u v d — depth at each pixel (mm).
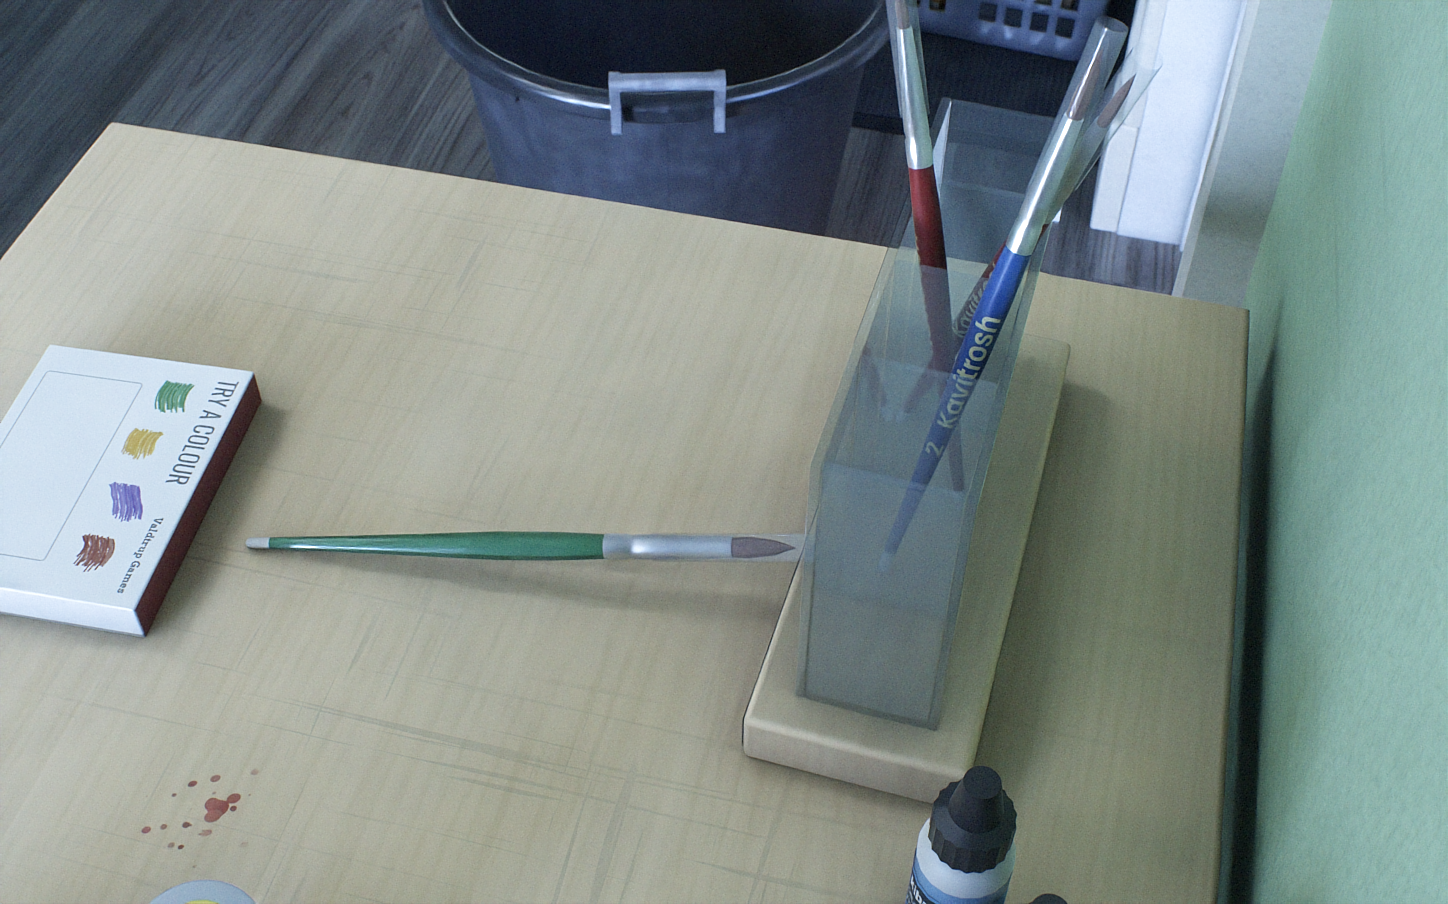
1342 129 566
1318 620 462
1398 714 359
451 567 541
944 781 471
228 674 511
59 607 515
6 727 497
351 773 488
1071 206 2106
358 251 645
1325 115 608
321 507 557
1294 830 440
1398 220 451
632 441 579
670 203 1701
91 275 635
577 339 613
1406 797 340
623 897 462
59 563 521
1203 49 1856
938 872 415
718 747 496
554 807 481
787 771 490
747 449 577
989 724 502
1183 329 620
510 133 1711
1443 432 366
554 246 648
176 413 565
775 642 498
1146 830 477
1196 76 1883
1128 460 575
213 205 664
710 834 476
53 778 485
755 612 530
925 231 476
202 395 571
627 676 513
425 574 539
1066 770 491
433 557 543
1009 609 509
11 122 2211
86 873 464
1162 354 611
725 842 474
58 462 550
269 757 491
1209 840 475
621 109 1562
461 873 467
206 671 512
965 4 2291
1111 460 575
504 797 483
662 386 597
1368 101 526
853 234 2064
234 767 489
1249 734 535
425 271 638
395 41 2339
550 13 1951
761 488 565
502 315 621
